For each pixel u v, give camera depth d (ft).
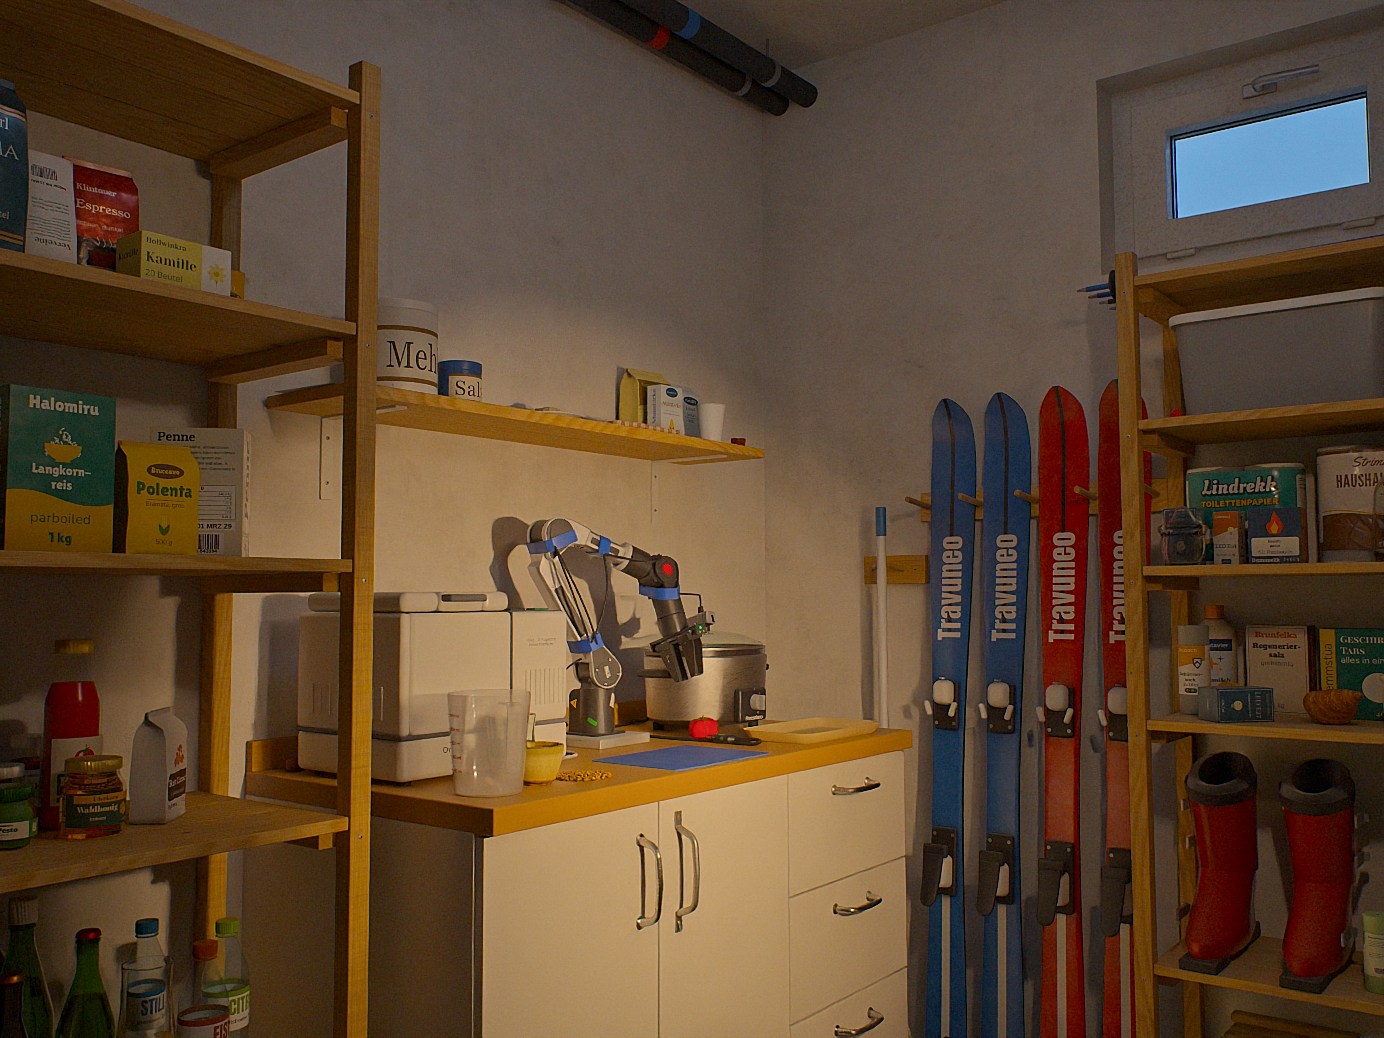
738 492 10.321
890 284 9.967
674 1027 6.391
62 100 5.712
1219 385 7.454
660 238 9.633
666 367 9.620
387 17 7.569
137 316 5.309
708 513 9.972
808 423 10.388
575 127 8.900
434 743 6.094
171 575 6.236
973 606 9.372
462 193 7.997
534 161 8.545
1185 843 8.211
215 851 5.023
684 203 9.903
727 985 6.771
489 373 8.116
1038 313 9.170
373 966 5.822
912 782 9.613
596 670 7.641
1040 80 9.257
